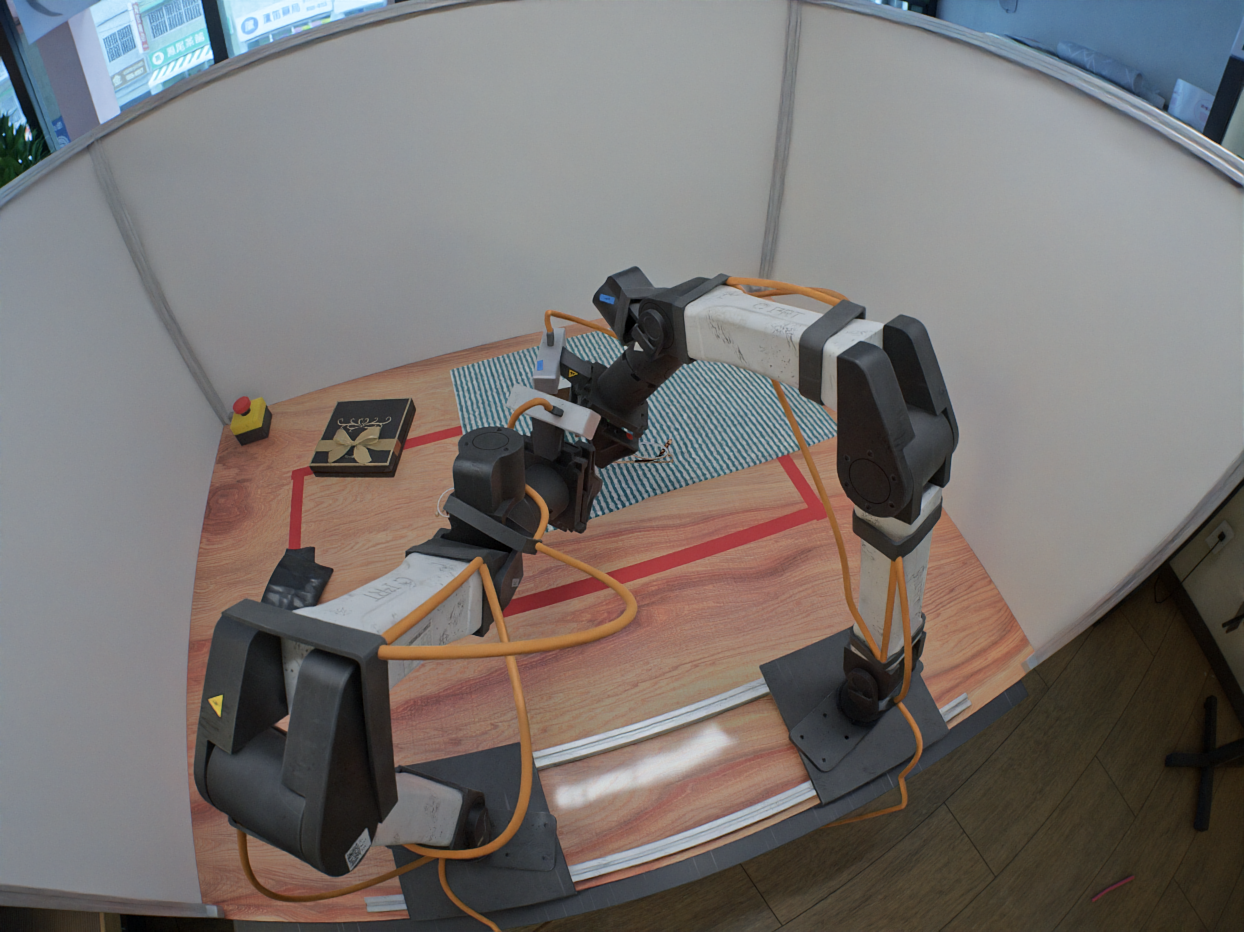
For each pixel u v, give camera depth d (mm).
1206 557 1198
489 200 879
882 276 816
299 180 723
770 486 851
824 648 646
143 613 563
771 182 1008
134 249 640
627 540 794
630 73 775
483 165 827
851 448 372
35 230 383
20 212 346
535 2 638
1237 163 199
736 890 1029
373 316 965
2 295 331
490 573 412
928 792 1137
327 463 859
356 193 782
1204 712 1033
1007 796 1076
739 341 451
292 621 234
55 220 424
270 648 234
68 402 472
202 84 527
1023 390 592
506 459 453
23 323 376
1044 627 607
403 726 611
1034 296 531
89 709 380
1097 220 399
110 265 582
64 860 233
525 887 465
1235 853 653
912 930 878
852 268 887
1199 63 701
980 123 506
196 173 627
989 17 1434
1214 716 973
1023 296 549
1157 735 1049
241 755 203
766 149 951
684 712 609
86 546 470
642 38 730
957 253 639
